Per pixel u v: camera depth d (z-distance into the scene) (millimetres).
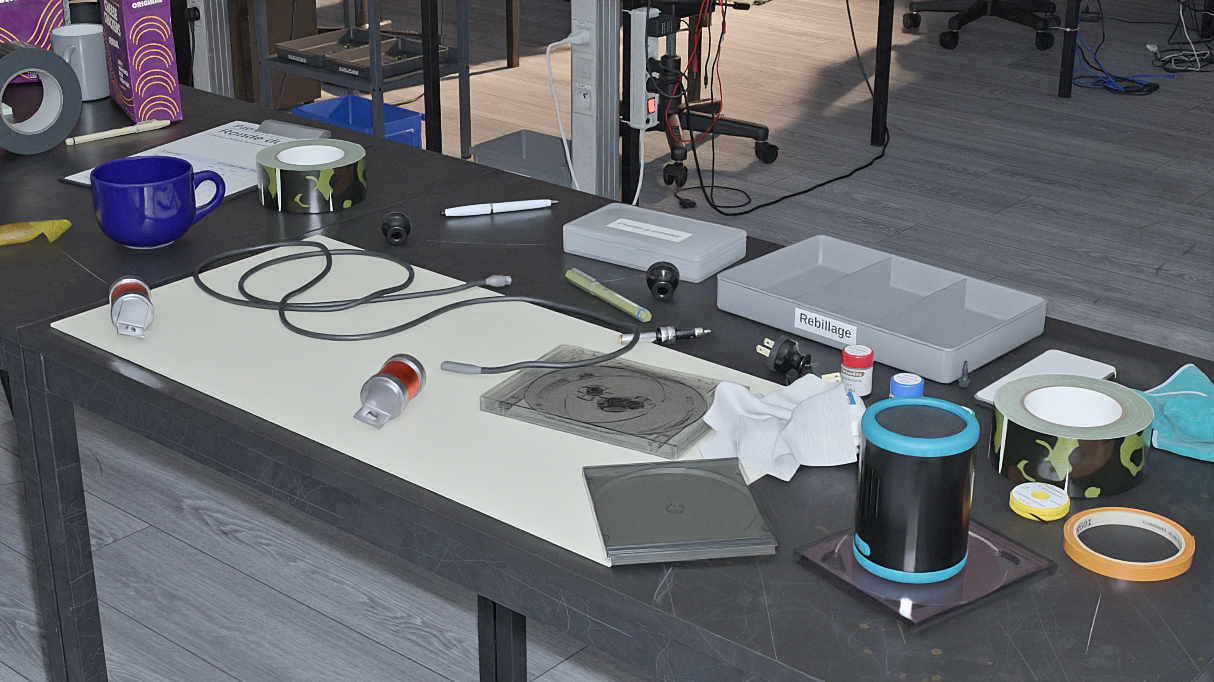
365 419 1463
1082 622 1205
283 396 1532
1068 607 1223
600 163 3955
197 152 2205
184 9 4991
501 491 1371
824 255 1837
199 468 3044
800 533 1319
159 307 1722
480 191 2075
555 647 2531
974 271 3956
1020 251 4079
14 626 2572
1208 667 1155
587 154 3957
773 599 1232
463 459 1422
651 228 1863
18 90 2497
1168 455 1442
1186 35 5713
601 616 1263
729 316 1717
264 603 2637
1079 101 5309
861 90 5410
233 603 2636
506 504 1351
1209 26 6074
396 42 4726
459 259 1862
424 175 2132
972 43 5997
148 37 2286
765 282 1784
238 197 2051
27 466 1754
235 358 1608
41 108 2242
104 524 2858
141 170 1933
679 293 1774
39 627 2570
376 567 2737
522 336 1658
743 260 1863
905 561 1224
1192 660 1161
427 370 1585
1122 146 4872
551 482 1385
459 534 1336
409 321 1692
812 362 1615
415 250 1887
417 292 1745
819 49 5900
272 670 2472
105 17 2371
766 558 1285
